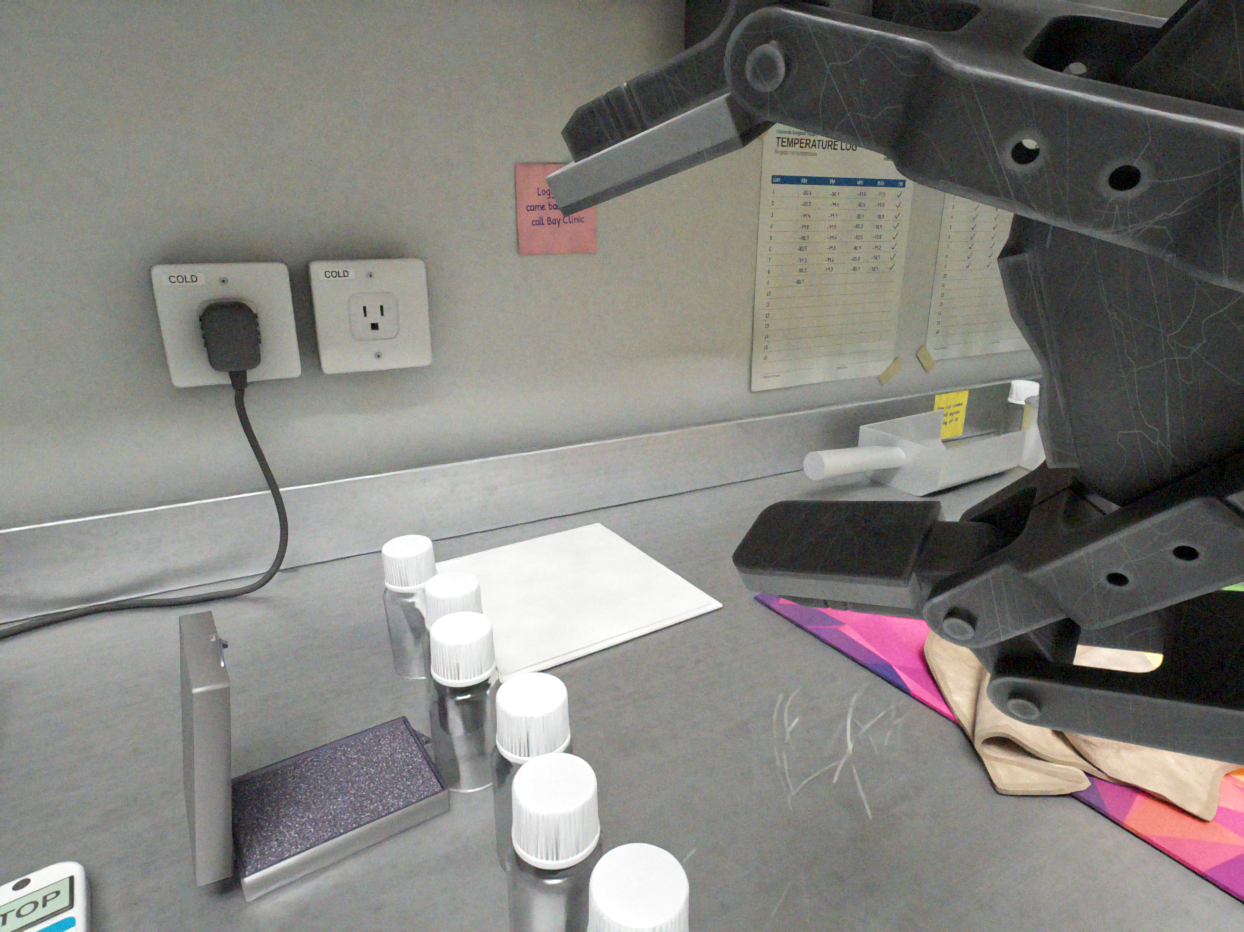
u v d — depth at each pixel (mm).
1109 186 70
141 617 518
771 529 153
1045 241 81
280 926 294
